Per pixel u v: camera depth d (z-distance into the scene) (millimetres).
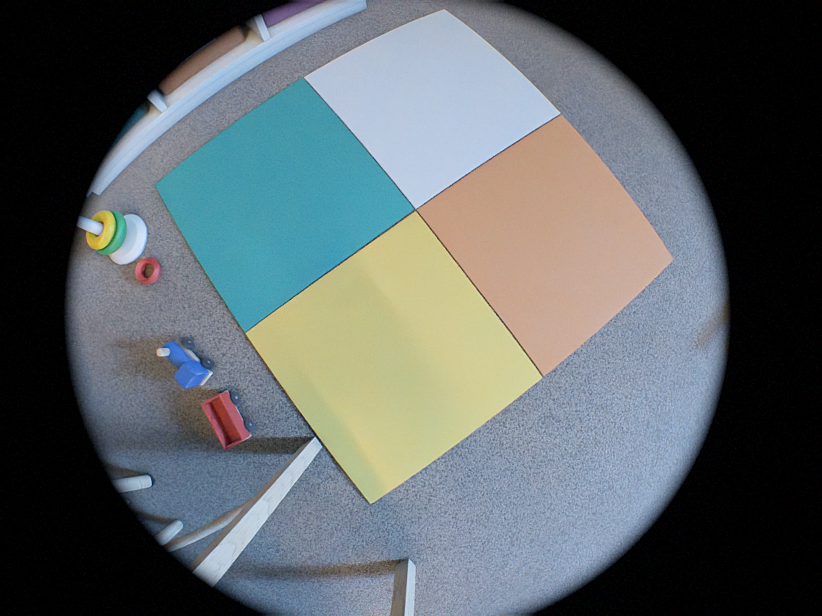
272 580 562
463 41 646
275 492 396
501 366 592
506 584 563
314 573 565
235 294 601
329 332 596
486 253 608
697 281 611
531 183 619
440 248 608
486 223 612
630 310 606
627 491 577
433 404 587
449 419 585
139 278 586
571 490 579
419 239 610
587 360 598
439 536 572
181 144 631
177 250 613
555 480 581
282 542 570
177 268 610
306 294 601
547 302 601
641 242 611
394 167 620
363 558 568
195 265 610
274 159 622
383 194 616
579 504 576
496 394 588
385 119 629
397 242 609
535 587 562
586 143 627
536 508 576
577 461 583
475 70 640
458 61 641
